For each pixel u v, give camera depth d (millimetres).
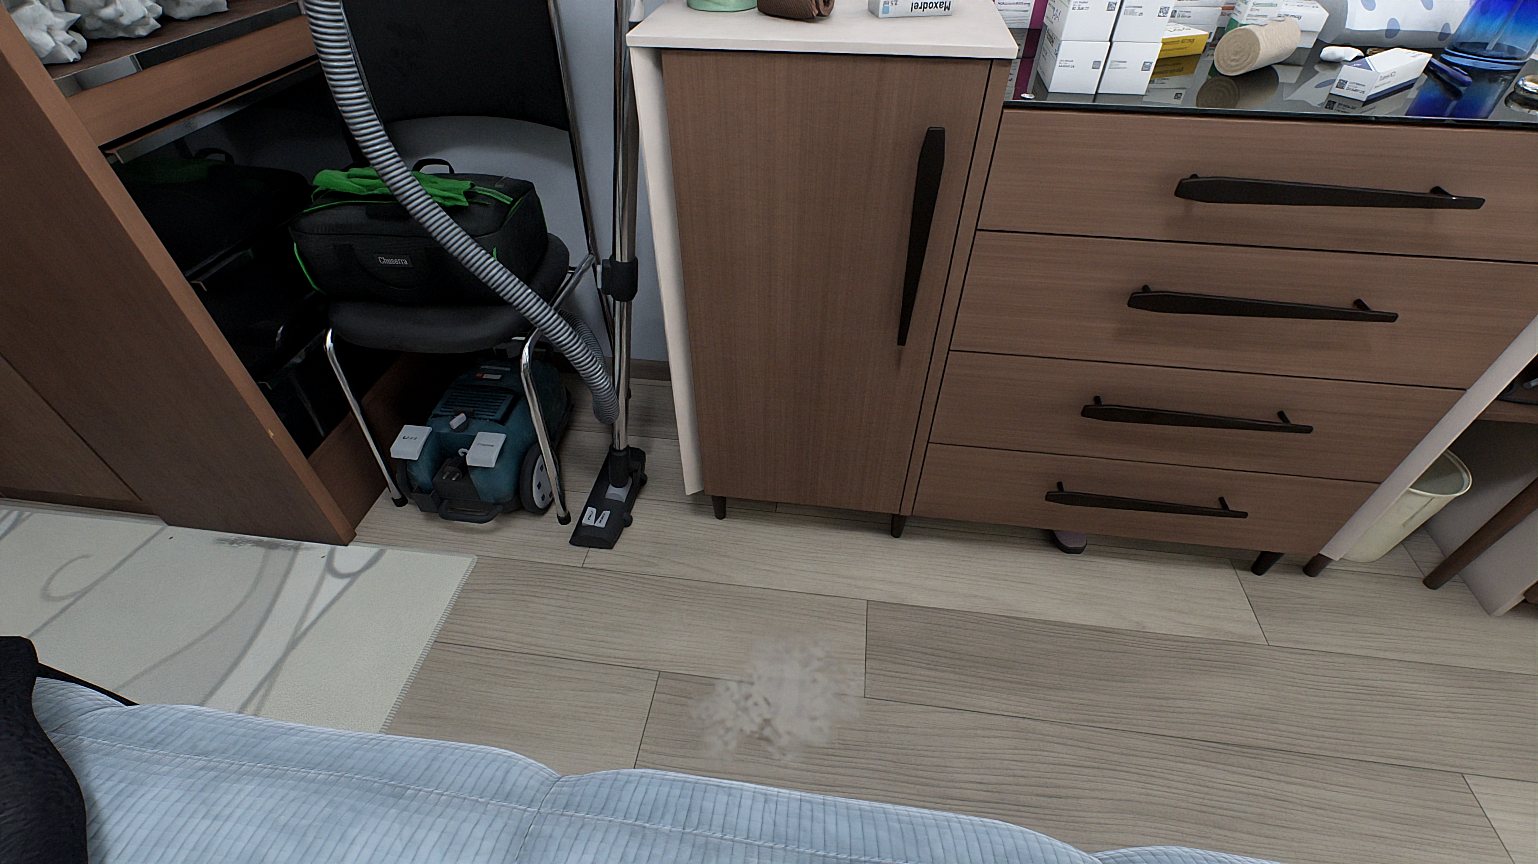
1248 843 967
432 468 1317
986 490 1179
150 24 924
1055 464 1115
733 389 1100
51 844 275
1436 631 1215
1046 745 1070
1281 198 749
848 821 323
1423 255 806
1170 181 788
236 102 1011
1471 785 1022
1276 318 887
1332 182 765
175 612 1250
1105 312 915
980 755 1059
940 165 776
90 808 310
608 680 1153
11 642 363
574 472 1517
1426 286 831
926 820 329
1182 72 835
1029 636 1212
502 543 1370
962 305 937
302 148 1166
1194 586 1288
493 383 1395
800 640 1208
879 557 1341
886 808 337
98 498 1412
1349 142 735
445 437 1321
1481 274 811
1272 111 729
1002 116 766
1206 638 1208
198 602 1266
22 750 303
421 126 1385
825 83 767
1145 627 1224
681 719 1103
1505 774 1033
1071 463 1109
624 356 1155
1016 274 895
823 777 1036
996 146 788
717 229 909
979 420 1074
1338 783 1026
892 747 1069
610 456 1331
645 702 1125
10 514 1428
